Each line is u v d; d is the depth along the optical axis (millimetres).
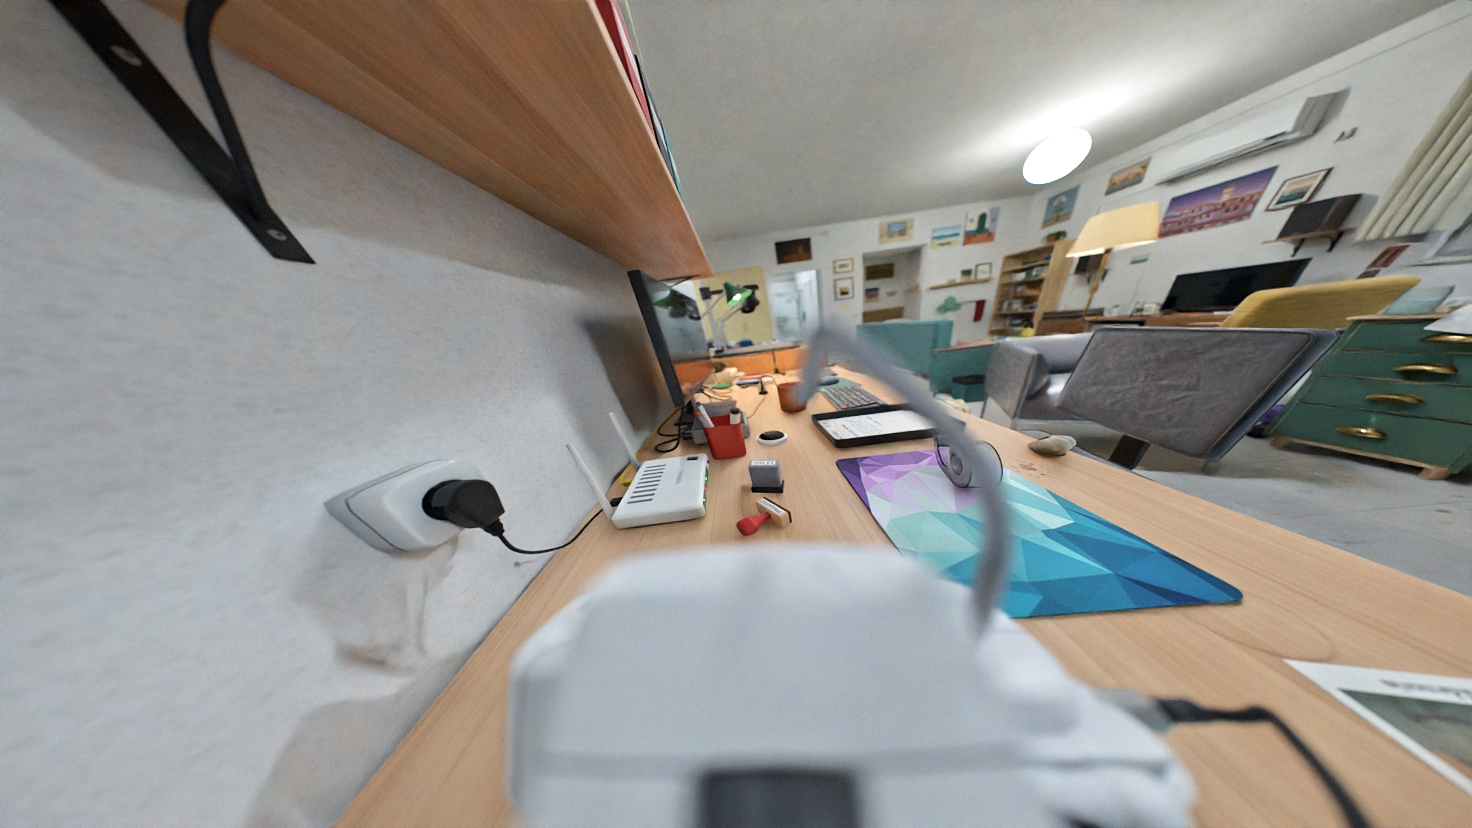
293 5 169
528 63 219
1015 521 305
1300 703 157
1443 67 1744
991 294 4730
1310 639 183
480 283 341
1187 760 144
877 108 1960
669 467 486
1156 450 1422
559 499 397
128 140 148
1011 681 86
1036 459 419
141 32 158
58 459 120
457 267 316
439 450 262
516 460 341
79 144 137
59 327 125
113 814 117
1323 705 156
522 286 409
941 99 1954
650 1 1175
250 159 172
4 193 120
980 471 62
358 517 191
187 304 156
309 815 161
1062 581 236
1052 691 83
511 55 212
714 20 1277
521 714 89
